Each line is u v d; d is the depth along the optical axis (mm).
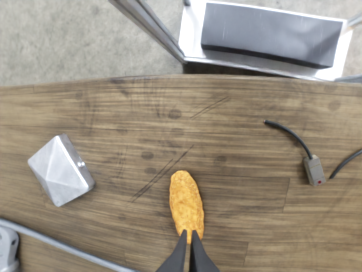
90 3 1035
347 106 150
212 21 744
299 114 159
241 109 166
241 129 170
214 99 168
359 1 825
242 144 173
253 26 723
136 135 187
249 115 167
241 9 714
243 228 193
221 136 175
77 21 1074
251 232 192
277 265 198
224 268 210
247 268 205
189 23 851
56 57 1151
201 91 168
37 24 1119
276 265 198
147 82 174
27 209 245
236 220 192
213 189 187
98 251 237
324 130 158
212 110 171
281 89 157
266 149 171
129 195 205
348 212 171
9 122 213
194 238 112
